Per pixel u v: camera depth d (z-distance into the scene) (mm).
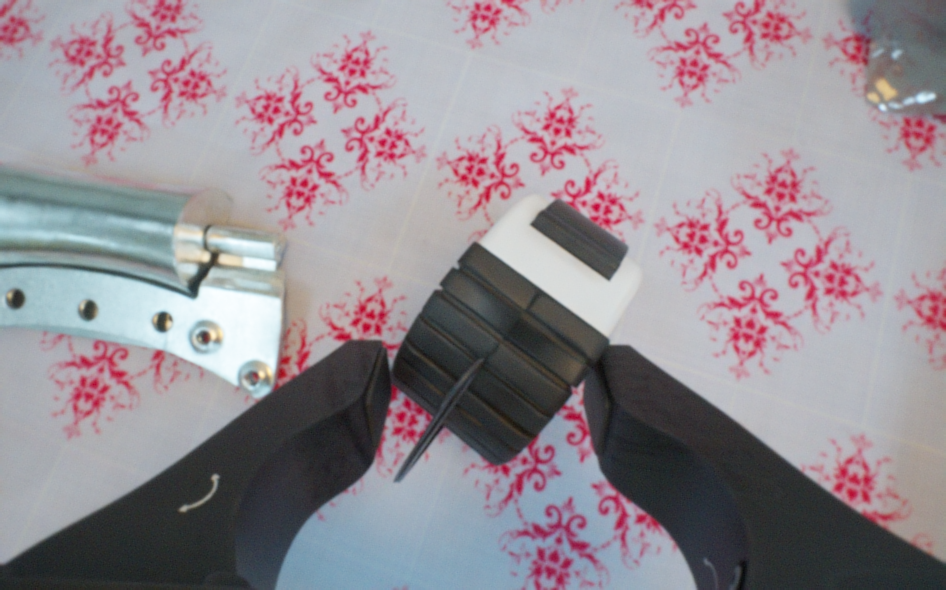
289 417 92
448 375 111
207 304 166
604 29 194
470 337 106
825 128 182
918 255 172
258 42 198
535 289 107
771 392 164
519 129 186
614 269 107
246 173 187
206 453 84
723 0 194
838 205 176
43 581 55
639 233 177
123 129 192
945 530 154
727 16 193
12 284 171
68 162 190
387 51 195
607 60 191
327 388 100
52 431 170
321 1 201
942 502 156
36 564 66
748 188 179
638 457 95
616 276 112
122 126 192
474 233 179
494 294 108
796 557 66
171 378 172
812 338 167
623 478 100
